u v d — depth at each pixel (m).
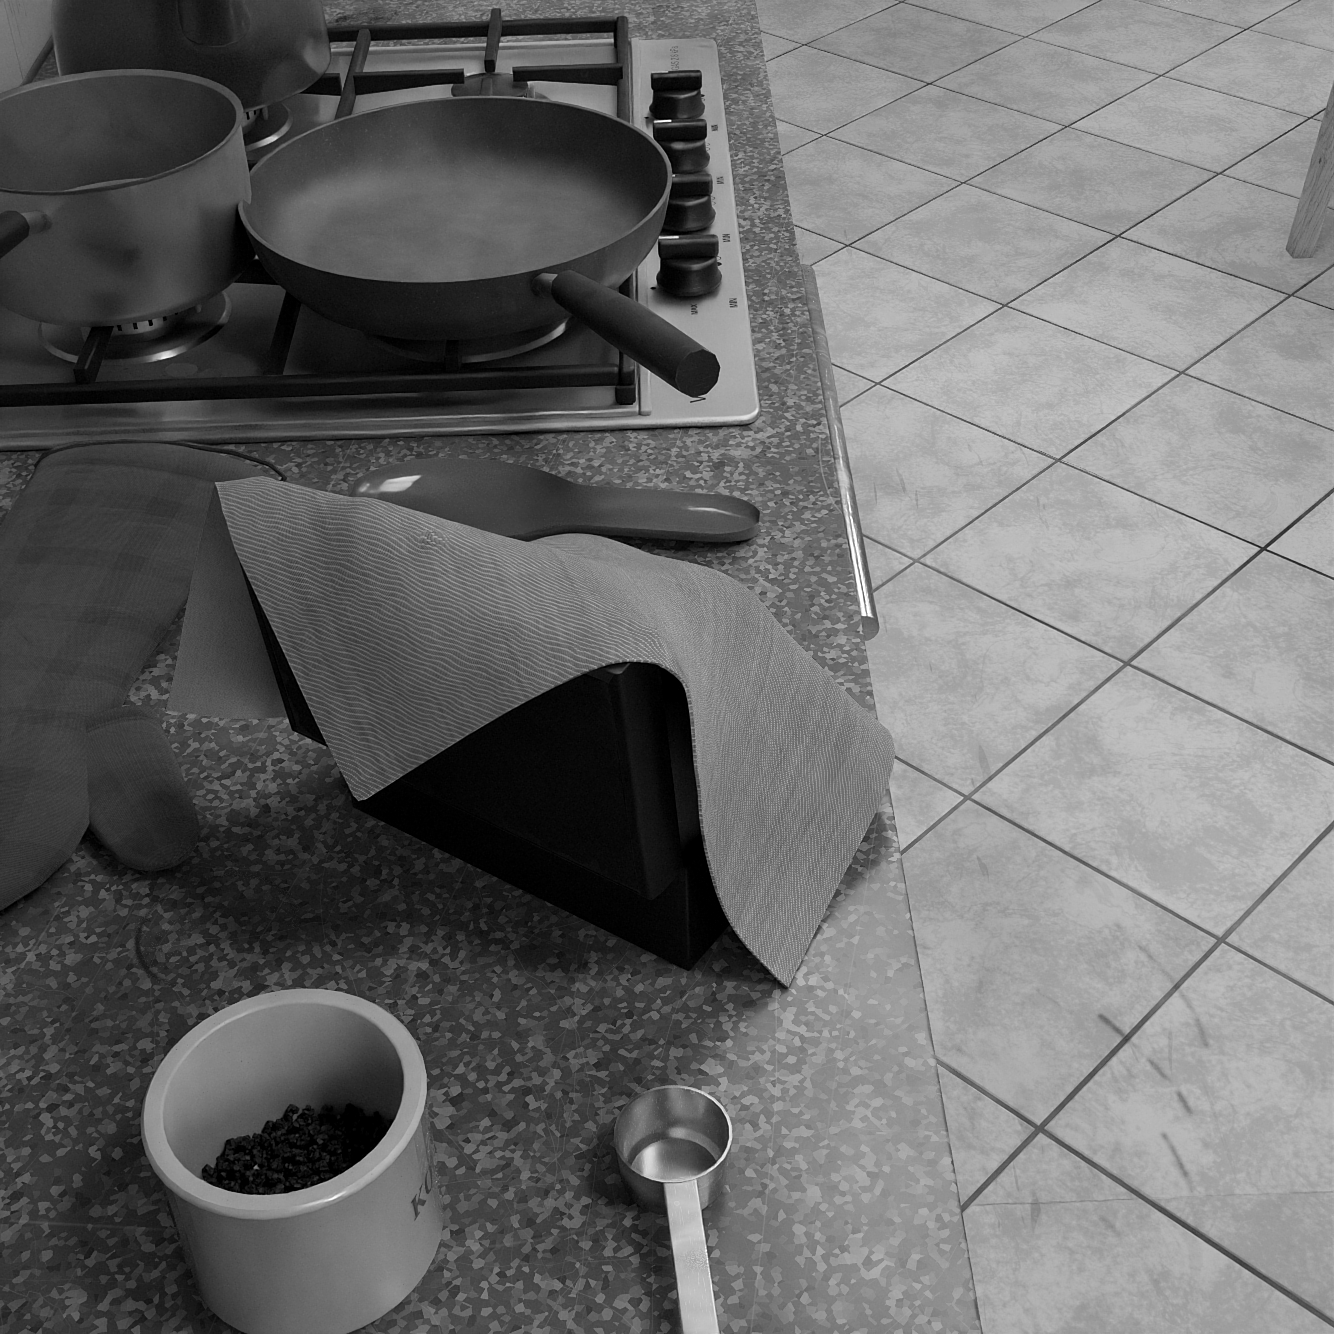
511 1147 0.697
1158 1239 1.694
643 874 0.695
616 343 0.945
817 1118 0.703
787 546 0.989
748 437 1.073
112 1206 0.681
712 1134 0.688
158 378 1.131
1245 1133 1.780
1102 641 2.364
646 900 0.751
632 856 0.692
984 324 3.000
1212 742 2.212
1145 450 2.702
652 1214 0.672
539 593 0.653
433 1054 0.732
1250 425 2.746
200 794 0.851
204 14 1.287
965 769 2.187
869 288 3.103
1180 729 2.231
